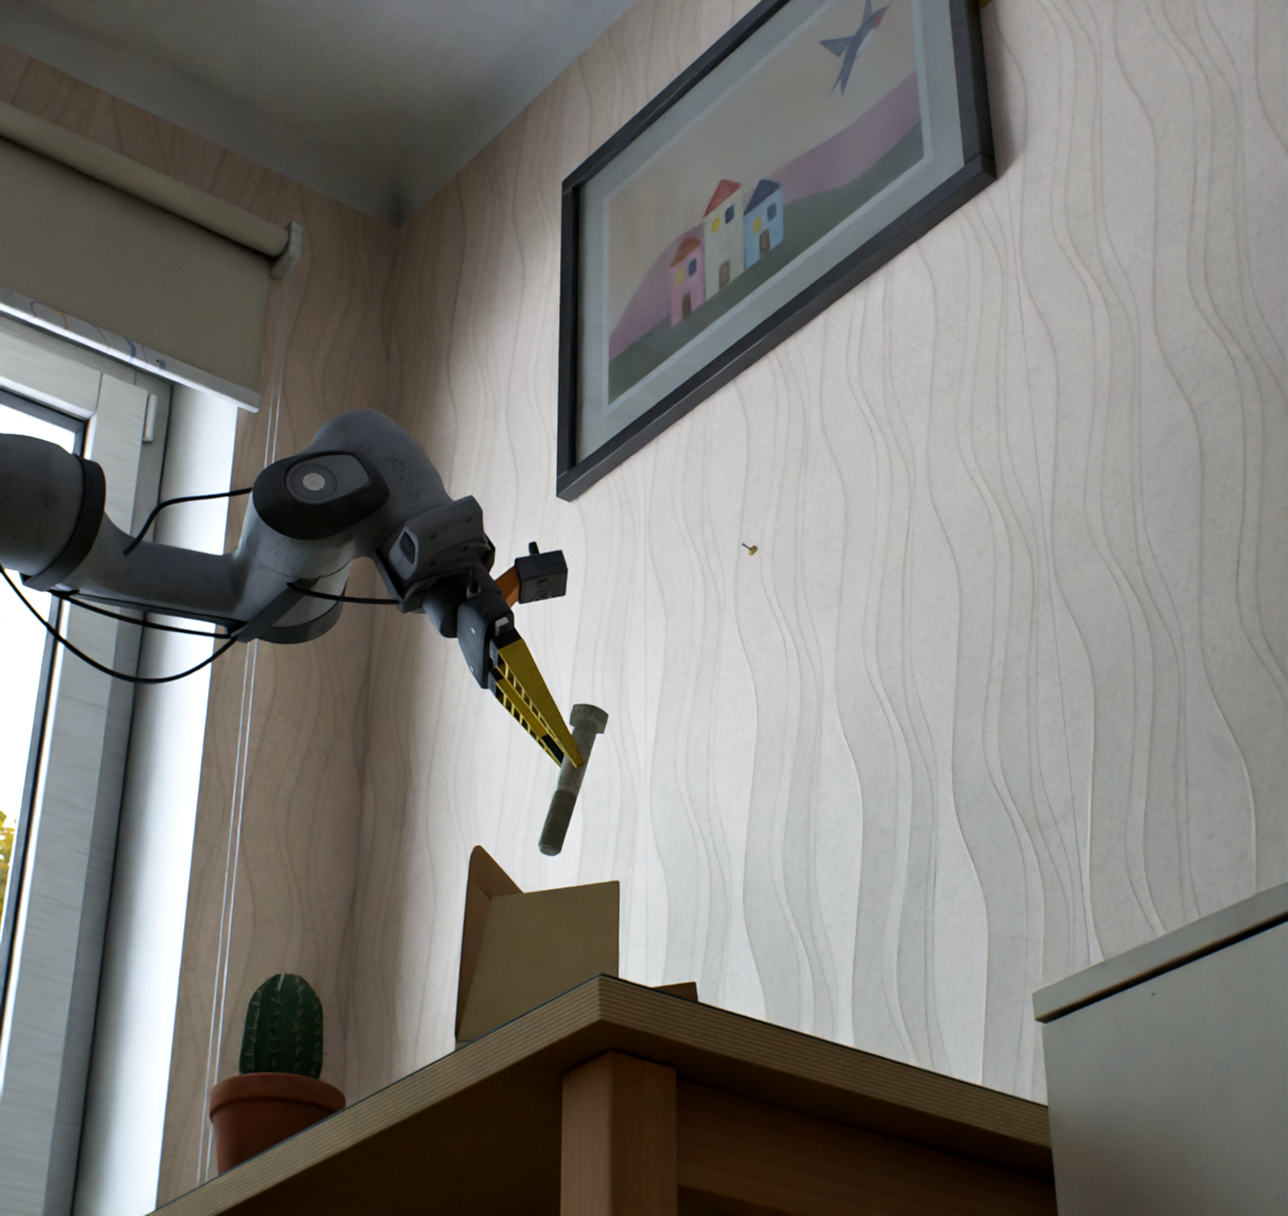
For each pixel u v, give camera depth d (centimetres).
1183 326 209.7
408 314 338.6
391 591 206.5
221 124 336.5
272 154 340.8
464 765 285.2
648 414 272.9
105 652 310.7
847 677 231.7
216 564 211.9
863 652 231.0
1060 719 206.2
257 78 331.4
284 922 288.3
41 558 198.6
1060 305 224.1
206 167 332.6
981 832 209.5
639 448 275.7
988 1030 201.0
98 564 202.9
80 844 296.5
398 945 283.9
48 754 299.3
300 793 297.7
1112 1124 132.5
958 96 244.3
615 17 316.7
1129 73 227.0
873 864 219.7
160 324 313.2
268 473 204.2
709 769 245.1
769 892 230.6
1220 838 187.5
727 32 286.8
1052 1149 135.5
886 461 237.9
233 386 315.2
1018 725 210.2
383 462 208.6
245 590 209.4
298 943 288.2
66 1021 285.4
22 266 303.3
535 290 310.0
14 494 194.9
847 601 235.6
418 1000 276.2
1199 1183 126.4
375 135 341.0
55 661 308.0
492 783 278.6
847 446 244.0
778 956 226.4
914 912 213.1
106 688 308.4
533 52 327.0
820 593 239.6
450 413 318.1
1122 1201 130.2
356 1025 285.8
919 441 234.7
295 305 332.0
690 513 263.4
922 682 222.5
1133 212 220.1
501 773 277.7
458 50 327.2
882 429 240.2
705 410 267.8
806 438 250.3
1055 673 208.5
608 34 316.9
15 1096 277.4
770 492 252.4
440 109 336.7
